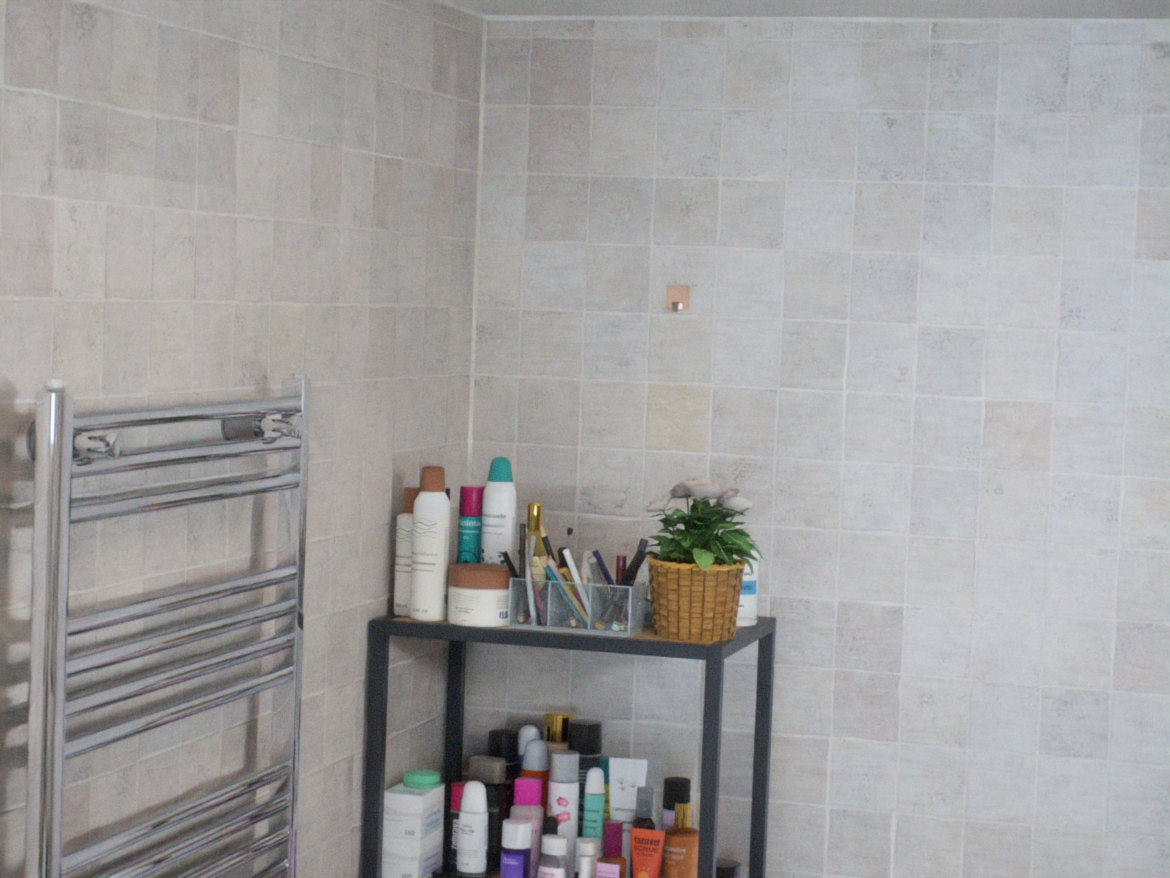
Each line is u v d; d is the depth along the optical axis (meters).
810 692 3.742
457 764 3.813
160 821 2.714
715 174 3.748
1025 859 3.664
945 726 3.688
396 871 3.526
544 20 3.812
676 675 3.799
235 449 2.851
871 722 3.719
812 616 3.737
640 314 3.790
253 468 3.084
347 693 3.431
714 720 3.349
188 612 2.924
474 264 3.856
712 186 3.750
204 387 2.934
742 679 3.771
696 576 3.371
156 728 2.698
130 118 2.717
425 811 3.526
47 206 2.549
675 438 3.783
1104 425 3.605
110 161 2.678
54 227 2.568
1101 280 3.597
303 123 3.178
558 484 3.838
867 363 3.697
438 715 3.806
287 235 3.148
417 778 3.558
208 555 2.970
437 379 3.719
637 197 3.783
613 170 3.792
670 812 3.591
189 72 2.852
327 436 3.312
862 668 3.719
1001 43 3.623
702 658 3.351
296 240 3.177
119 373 2.722
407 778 3.565
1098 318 3.600
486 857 3.559
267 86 3.064
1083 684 3.630
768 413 3.742
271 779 3.002
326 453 3.311
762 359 3.741
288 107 3.130
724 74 3.739
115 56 2.675
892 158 3.673
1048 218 3.614
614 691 3.828
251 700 3.114
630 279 3.792
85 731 2.690
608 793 3.648
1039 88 3.610
